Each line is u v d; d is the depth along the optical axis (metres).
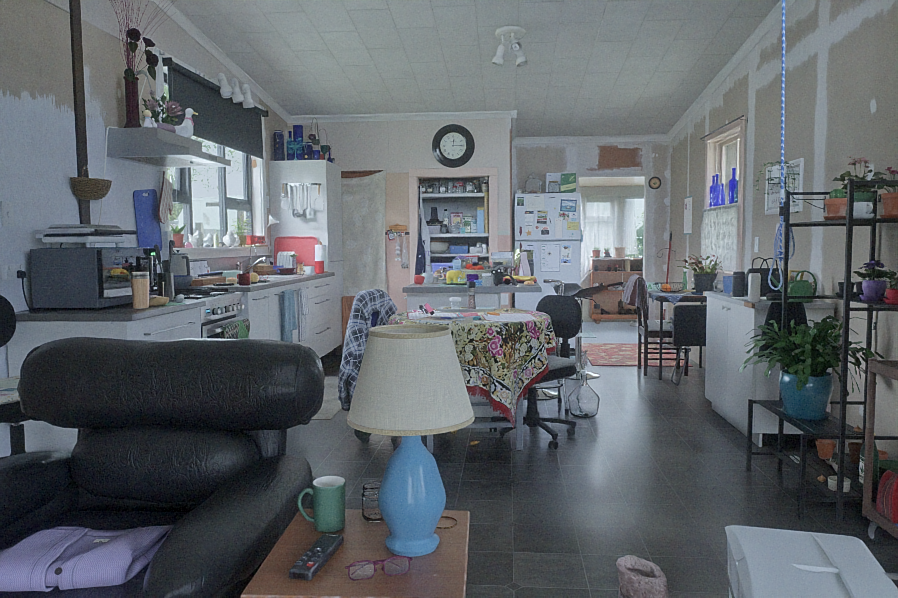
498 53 5.078
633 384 5.831
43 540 1.626
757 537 1.666
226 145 5.604
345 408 4.168
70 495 2.078
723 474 3.568
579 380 6.017
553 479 3.512
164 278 3.774
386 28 5.048
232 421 1.975
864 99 3.624
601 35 5.165
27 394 2.020
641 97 6.591
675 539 2.794
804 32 4.354
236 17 4.870
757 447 4.029
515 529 2.903
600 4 4.660
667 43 5.311
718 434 4.306
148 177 4.452
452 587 1.300
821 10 4.118
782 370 3.312
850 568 1.493
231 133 5.714
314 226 6.701
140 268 3.591
